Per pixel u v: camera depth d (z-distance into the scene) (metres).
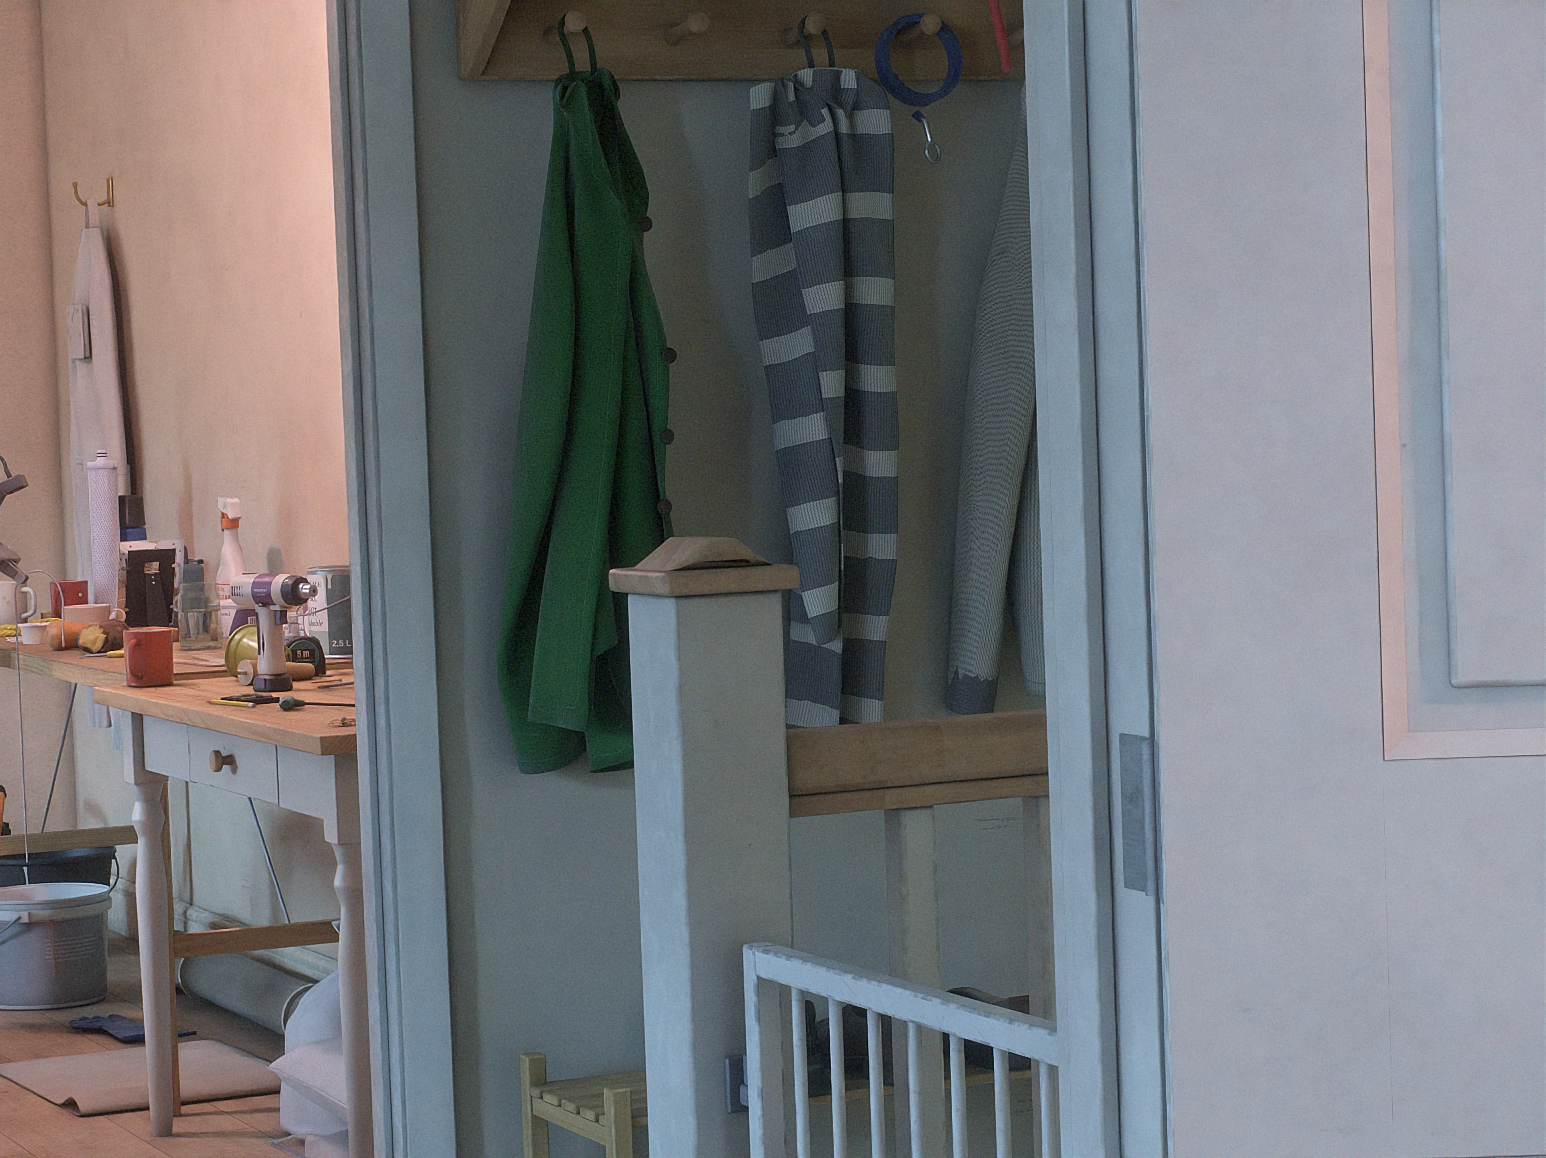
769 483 4.504
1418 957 1.791
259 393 7.656
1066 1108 1.930
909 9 4.541
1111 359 1.848
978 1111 4.650
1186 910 1.793
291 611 7.544
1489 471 1.780
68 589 7.942
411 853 4.316
